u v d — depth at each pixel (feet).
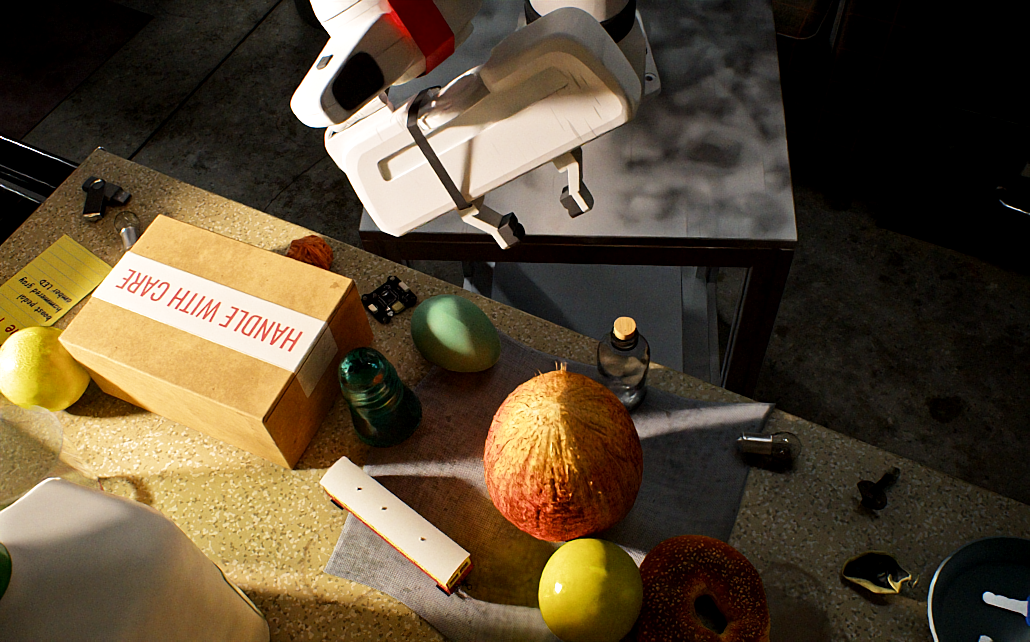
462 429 2.482
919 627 2.119
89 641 1.568
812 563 2.218
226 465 2.478
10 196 3.363
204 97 7.659
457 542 2.308
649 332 5.116
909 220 6.242
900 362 5.823
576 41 1.788
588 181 3.461
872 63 5.452
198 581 1.791
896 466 2.337
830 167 6.497
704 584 2.136
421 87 3.810
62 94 7.796
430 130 1.979
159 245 2.555
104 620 1.589
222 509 2.409
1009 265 6.138
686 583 2.116
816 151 6.840
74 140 7.491
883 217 6.330
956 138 5.578
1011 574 2.157
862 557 2.200
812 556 2.227
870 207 6.516
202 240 2.553
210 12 8.272
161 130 7.480
